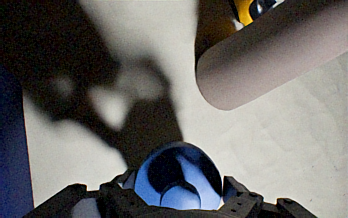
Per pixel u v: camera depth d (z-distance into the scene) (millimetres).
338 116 369
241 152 270
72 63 208
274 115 306
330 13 130
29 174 168
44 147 185
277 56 166
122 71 227
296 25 149
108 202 104
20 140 156
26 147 171
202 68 250
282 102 318
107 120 211
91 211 116
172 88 248
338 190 331
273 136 297
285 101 321
